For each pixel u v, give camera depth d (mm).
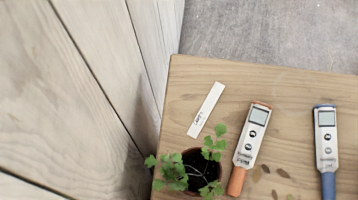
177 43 1965
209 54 2035
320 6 2058
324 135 1059
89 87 726
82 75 681
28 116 501
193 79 1112
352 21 2045
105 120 858
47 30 525
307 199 1064
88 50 696
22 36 460
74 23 616
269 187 1070
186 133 1093
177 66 1118
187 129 1095
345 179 1069
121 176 1077
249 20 2055
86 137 743
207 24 2056
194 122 1095
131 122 1124
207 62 1118
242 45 2038
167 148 1089
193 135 1091
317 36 2038
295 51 2029
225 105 1101
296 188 1069
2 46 420
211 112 1099
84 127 725
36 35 495
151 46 1286
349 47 2027
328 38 2035
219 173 1008
